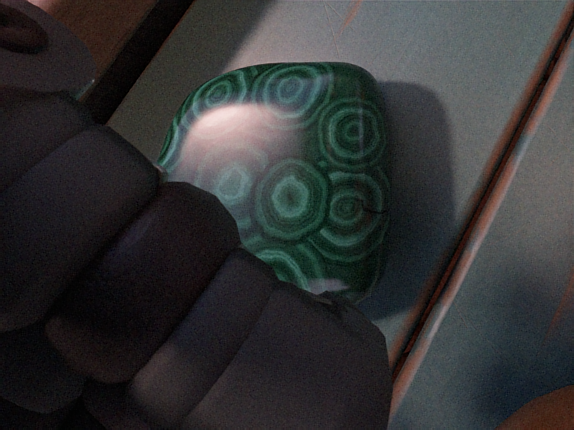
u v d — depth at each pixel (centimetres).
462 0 14.9
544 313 11.4
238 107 11.6
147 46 18.2
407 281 12.3
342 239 10.2
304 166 10.7
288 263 10.0
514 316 11.5
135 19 14.8
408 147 13.6
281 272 10.0
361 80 11.9
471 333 11.5
